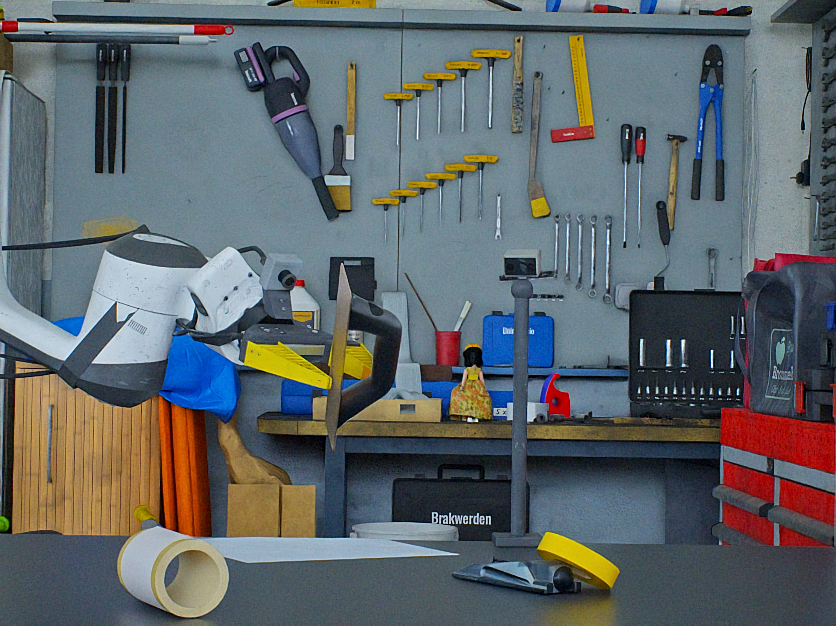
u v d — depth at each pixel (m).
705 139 5.581
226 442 5.029
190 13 5.465
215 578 1.661
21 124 5.135
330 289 5.525
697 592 1.886
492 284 5.559
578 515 5.584
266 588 1.856
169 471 4.855
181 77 5.551
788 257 4.229
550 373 5.477
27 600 1.737
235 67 5.555
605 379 5.593
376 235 5.554
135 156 5.543
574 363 5.559
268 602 1.753
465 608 1.736
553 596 1.834
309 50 5.561
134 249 2.003
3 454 4.968
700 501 5.570
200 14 5.466
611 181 5.572
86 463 4.852
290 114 5.441
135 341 2.006
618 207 5.571
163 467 4.856
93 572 1.964
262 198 5.549
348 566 2.061
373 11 5.477
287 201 5.550
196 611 1.642
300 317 5.473
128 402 2.031
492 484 5.410
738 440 4.276
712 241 5.575
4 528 4.905
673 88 5.582
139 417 4.896
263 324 1.974
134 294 1.998
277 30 5.560
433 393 5.267
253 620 1.634
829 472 3.428
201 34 5.084
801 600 1.838
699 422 5.018
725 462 4.428
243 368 5.458
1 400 4.955
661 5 5.520
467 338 5.554
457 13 5.482
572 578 1.852
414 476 5.576
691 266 5.573
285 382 5.255
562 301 5.562
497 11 5.485
